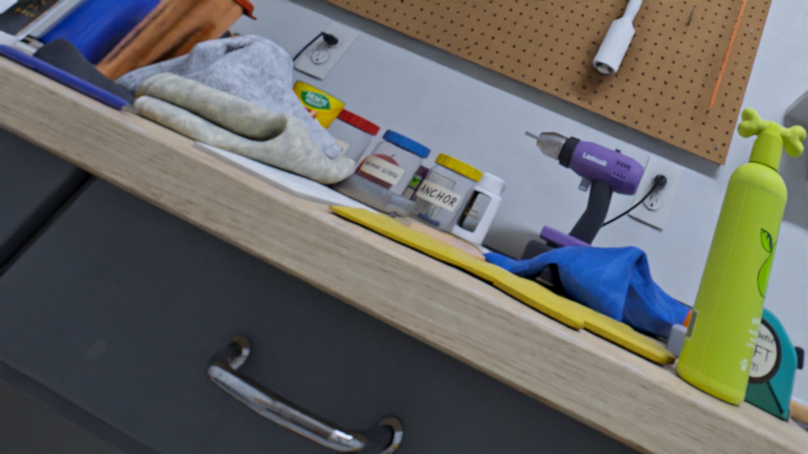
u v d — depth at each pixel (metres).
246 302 0.352
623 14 1.062
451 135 0.924
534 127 0.943
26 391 0.329
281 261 0.320
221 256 0.365
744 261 0.366
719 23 1.068
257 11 1.027
